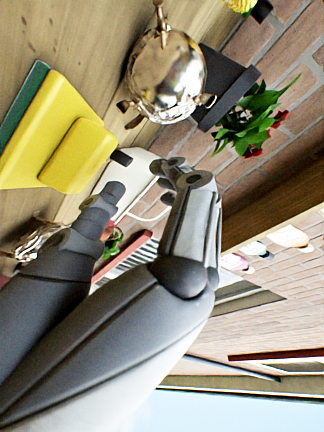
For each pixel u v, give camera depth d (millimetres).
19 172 89
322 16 253
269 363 1791
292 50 279
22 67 65
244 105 224
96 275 794
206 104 108
